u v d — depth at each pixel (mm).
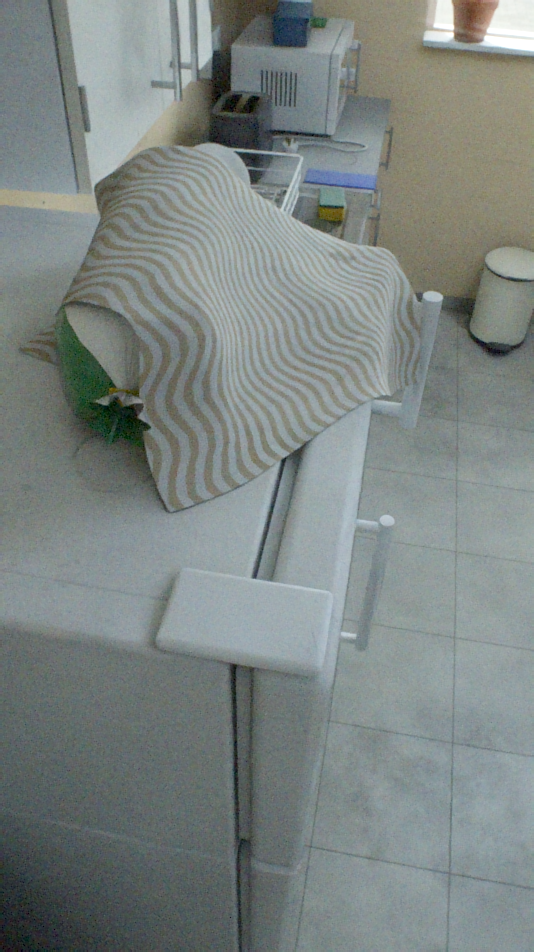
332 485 552
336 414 607
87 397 538
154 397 513
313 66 2314
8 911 1100
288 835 624
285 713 468
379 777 1846
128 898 890
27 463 556
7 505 525
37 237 807
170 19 946
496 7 2504
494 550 2377
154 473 525
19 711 546
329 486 551
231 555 498
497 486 2582
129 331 499
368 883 1668
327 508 535
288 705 459
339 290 723
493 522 2462
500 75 2660
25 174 872
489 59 2630
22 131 834
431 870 1690
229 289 588
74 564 489
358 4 2585
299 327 664
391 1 2559
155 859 749
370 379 645
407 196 3051
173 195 600
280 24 2270
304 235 763
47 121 821
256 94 2213
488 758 1885
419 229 3143
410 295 807
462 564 2334
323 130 2451
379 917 1618
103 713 520
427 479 2599
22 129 833
